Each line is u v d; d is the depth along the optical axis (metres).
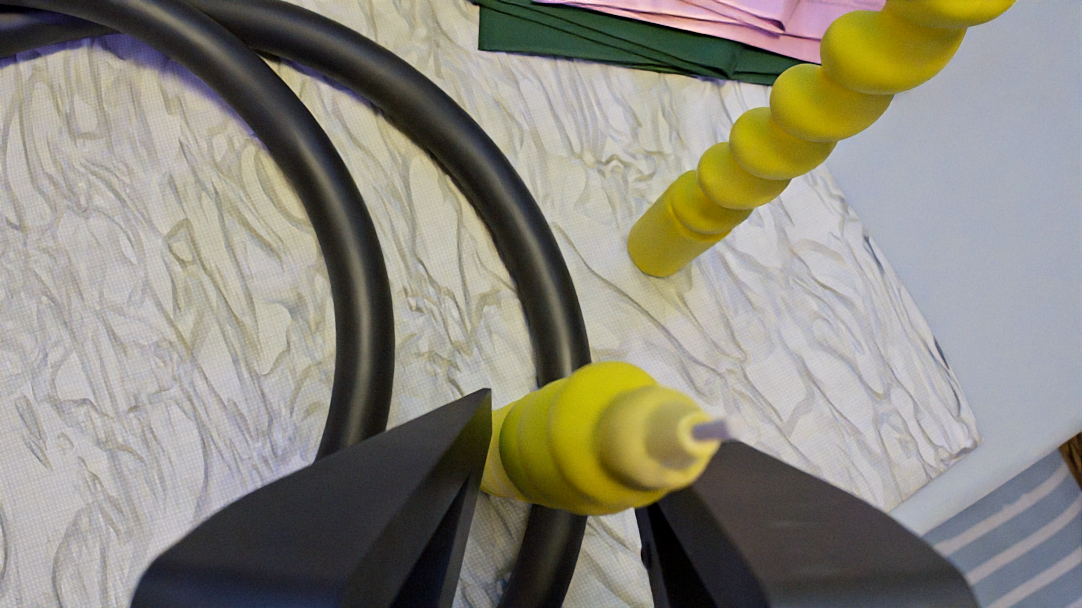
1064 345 0.293
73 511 0.218
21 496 0.216
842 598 0.069
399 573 0.088
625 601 0.241
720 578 0.083
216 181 0.248
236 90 0.233
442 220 0.258
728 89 0.289
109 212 0.239
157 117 0.249
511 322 0.255
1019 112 0.315
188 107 0.252
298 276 0.246
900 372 0.276
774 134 0.172
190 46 0.229
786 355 0.269
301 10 0.249
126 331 0.233
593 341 0.258
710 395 0.261
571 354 0.238
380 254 0.239
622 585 0.242
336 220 0.234
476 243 0.259
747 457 0.104
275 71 0.260
